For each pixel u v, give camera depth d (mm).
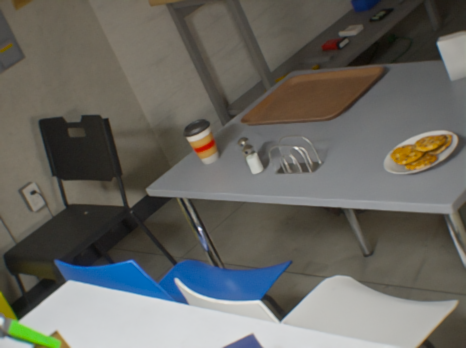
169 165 5135
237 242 4400
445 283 3450
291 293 3832
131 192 4991
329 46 5373
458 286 3400
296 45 5680
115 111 4923
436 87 2989
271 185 2879
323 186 2731
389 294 3540
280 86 3515
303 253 4065
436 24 5642
